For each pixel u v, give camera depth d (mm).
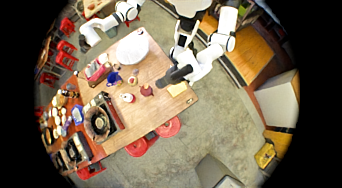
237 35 1365
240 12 948
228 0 287
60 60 1341
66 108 802
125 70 801
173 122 991
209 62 363
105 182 1264
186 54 330
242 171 1166
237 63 1268
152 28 1777
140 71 790
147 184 1248
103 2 1115
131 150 957
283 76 934
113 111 688
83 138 699
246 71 1237
